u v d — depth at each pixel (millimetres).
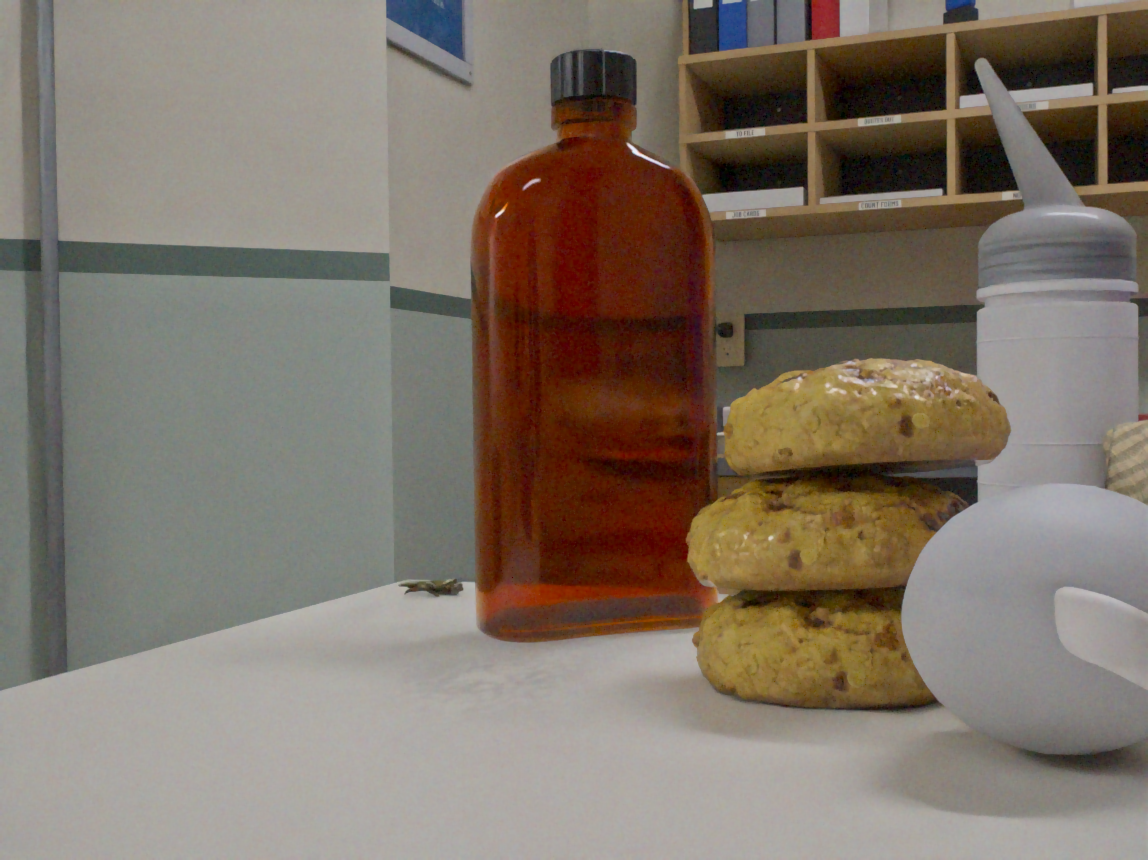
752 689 344
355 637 453
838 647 334
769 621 345
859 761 289
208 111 1437
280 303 1472
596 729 320
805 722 325
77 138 1383
